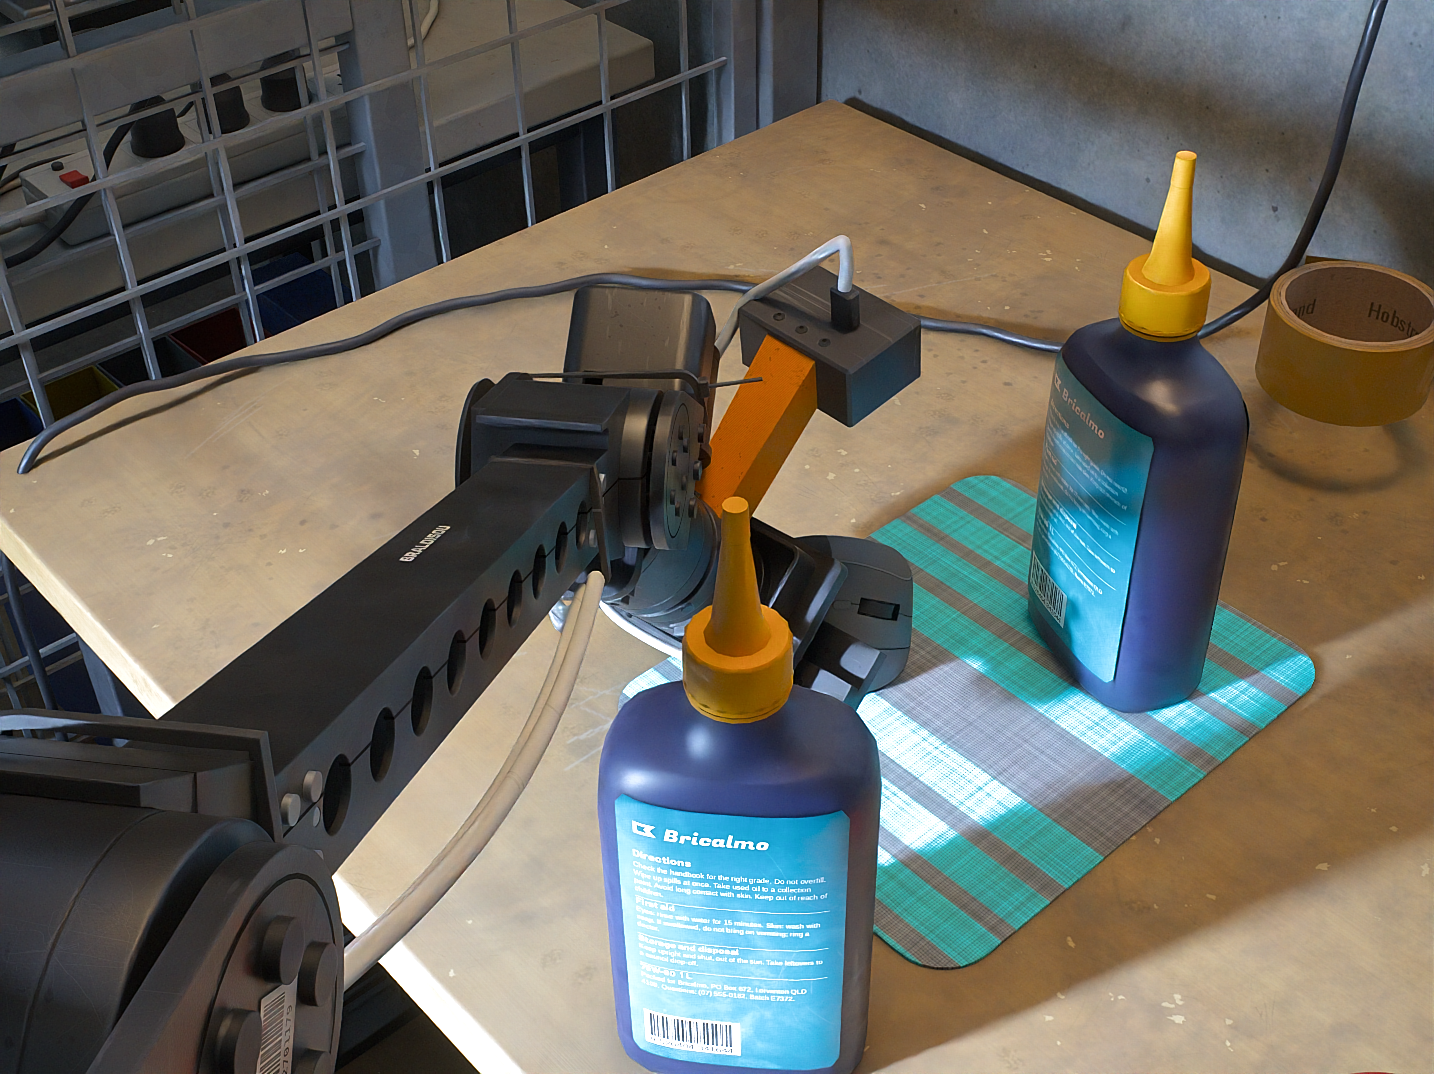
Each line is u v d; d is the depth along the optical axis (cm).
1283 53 106.3
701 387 68.0
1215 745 81.3
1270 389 94.6
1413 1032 69.3
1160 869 75.9
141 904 23.2
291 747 32.5
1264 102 108.8
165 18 109.4
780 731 57.8
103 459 100.6
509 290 112.0
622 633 88.3
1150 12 112.3
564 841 77.8
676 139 156.6
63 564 93.4
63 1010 22.4
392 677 37.3
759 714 56.5
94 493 98.1
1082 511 78.9
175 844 24.3
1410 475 97.1
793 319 74.5
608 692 85.0
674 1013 64.9
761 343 75.4
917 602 89.4
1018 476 97.7
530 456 57.0
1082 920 73.9
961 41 125.7
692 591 72.8
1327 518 94.3
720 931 61.4
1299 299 96.6
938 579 90.8
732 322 76.6
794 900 60.0
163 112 121.7
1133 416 73.7
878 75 133.6
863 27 132.6
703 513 72.6
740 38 132.3
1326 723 82.5
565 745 82.3
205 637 88.7
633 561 68.4
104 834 24.5
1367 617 88.2
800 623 76.0
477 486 52.7
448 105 135.6
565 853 77.2
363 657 37.5
